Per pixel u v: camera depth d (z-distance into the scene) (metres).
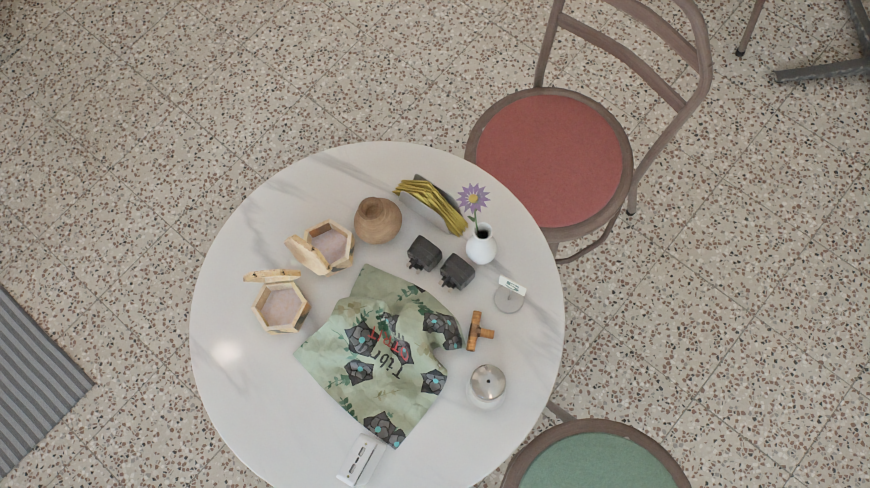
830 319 1.876
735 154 2.047
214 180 2.120
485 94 2.161
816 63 2.129
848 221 1.961
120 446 1.877
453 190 1.262
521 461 1.370
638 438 1.371
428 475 1.105
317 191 1.277
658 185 2.030
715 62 2.151
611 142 1.573
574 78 2.162
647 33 2.198
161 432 1.883
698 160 2.048
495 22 2.245
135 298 2.011
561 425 1.391
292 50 2.256
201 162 2.143
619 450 1.358
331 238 1.239
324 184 1.281
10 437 1.896
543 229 1.524
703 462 1.778
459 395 1.143
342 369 1.161
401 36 2.249
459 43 2.227
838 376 1.828
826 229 1.958
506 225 1.234
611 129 1.585
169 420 1.892
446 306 1.193
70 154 2.179
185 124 2.190
